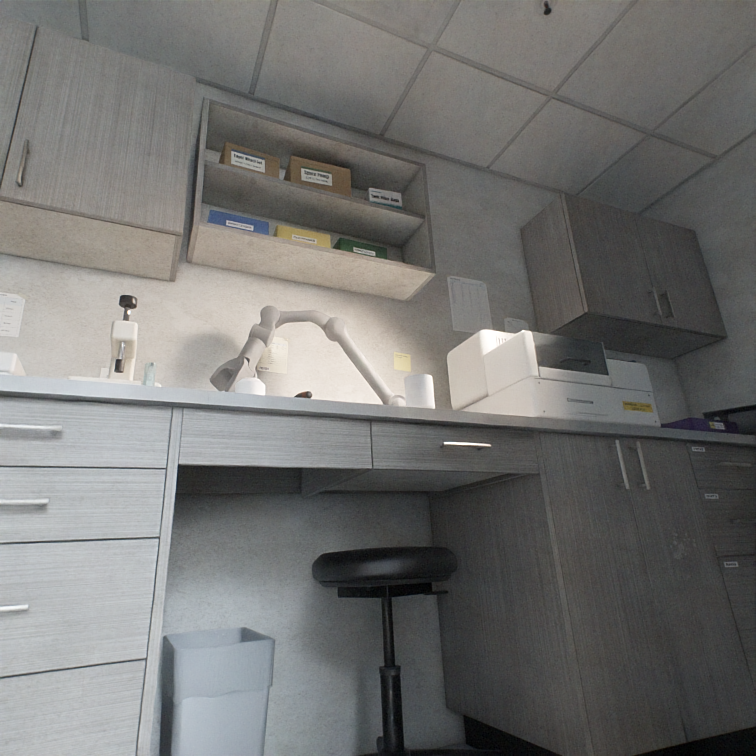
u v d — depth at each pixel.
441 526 1.857
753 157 2.611
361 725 1.606
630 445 1.613
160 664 1.451
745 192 2.625
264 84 2.205
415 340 2.188
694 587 1.520
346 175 2.062
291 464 1.155
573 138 2.577
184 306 1.824
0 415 0.966
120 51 2.047
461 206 2.586
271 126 1.979
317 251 1.853
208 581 1.565
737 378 2.560
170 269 1.763
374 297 2.176
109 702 0.892
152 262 1.719
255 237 1.759
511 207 2.742
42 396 0.997
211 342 1.820
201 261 1.879
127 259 1.697
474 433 1.388
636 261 2.496
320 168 2.026
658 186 2.952
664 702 1.344
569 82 2.275
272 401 1.155
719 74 2.295
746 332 2.545
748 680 1.482
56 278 1.684
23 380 0.973
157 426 1.068
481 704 1.565
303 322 1.997
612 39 2.102
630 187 2.945
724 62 2.235
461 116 2.411
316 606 1.666
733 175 2.689
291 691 1.558
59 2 1.873
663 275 2.547
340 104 2.315
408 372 2.118
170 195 1.604
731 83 2.337
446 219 2.512
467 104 2.350
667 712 1.338
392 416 1.268
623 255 2.470
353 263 1.938
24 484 0.945
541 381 1.580
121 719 0.891
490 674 1.540
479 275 2.475
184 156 1.672
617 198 3.029
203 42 2.025
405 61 2.137
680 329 2.469
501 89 2.287
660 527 1.546
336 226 2.148
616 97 2.365
